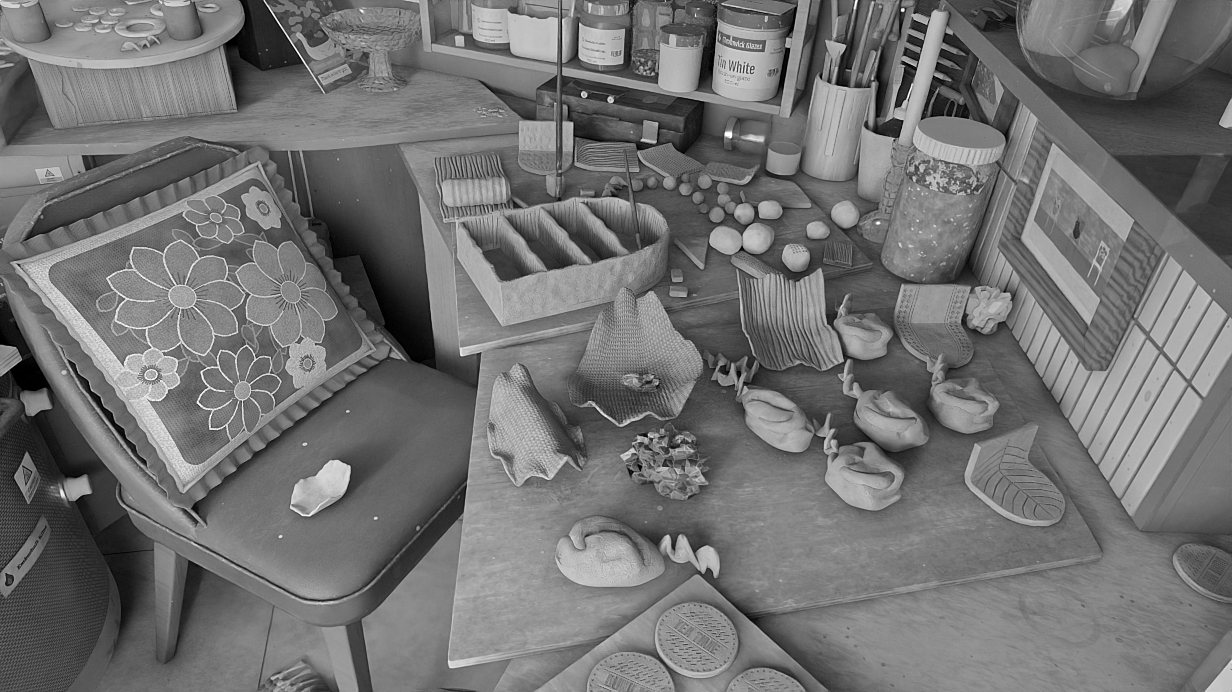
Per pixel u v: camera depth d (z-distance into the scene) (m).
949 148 0.973
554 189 1.202
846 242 1.141
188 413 1.060
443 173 1.238
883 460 0.740
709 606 0.632
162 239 1.081
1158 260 0.737
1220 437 0.681
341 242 1.962
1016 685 0.618
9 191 1.584
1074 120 0.711
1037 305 0.940
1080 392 0.850
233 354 1.106
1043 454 0.814
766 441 0.802
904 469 0.739
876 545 0.710
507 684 0.599
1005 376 0.930
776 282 0.980
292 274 1.208
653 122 1.347
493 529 0.703
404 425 1.230
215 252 1.119
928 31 1.031
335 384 1.277
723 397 0.861
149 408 1.041
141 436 1.042
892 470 0.730
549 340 0.942
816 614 0.661
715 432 0.816
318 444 1.189
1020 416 0.860
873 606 0.669
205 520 1.078
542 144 1.318
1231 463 0.698
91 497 1.318
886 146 1.205
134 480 1.056
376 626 1.487
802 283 0.986
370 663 1.428
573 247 0.986
